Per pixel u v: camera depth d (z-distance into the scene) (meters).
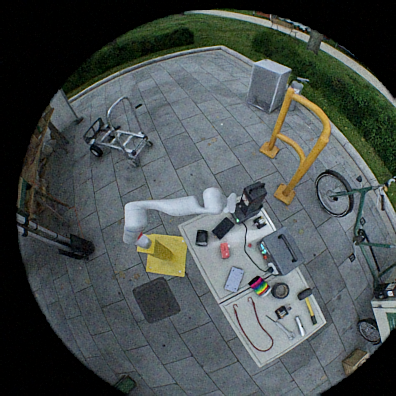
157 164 2.287
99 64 2.969
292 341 1.003
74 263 1.750
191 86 2.998
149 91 2.942
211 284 1.144
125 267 1.811
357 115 2.490
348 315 1.687
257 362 0.943
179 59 3.606
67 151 2.327
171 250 1.906
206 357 1.512
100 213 2.011
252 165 2.344
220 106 2.762
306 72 2.956
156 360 1.446
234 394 1.314
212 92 2.924
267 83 2.245
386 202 2.177
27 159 1.315
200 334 1.613
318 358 1.487
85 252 1.687
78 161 2.290
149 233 1.968
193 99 2.821
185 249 1.919
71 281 1.659
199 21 6.399
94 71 3.031
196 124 2.574
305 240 2.026
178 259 1.877
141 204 0.656
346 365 1.313
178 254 1.896
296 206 2.173
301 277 1.175
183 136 2.475
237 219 1.222
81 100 3.006
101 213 2.012
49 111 1.692
